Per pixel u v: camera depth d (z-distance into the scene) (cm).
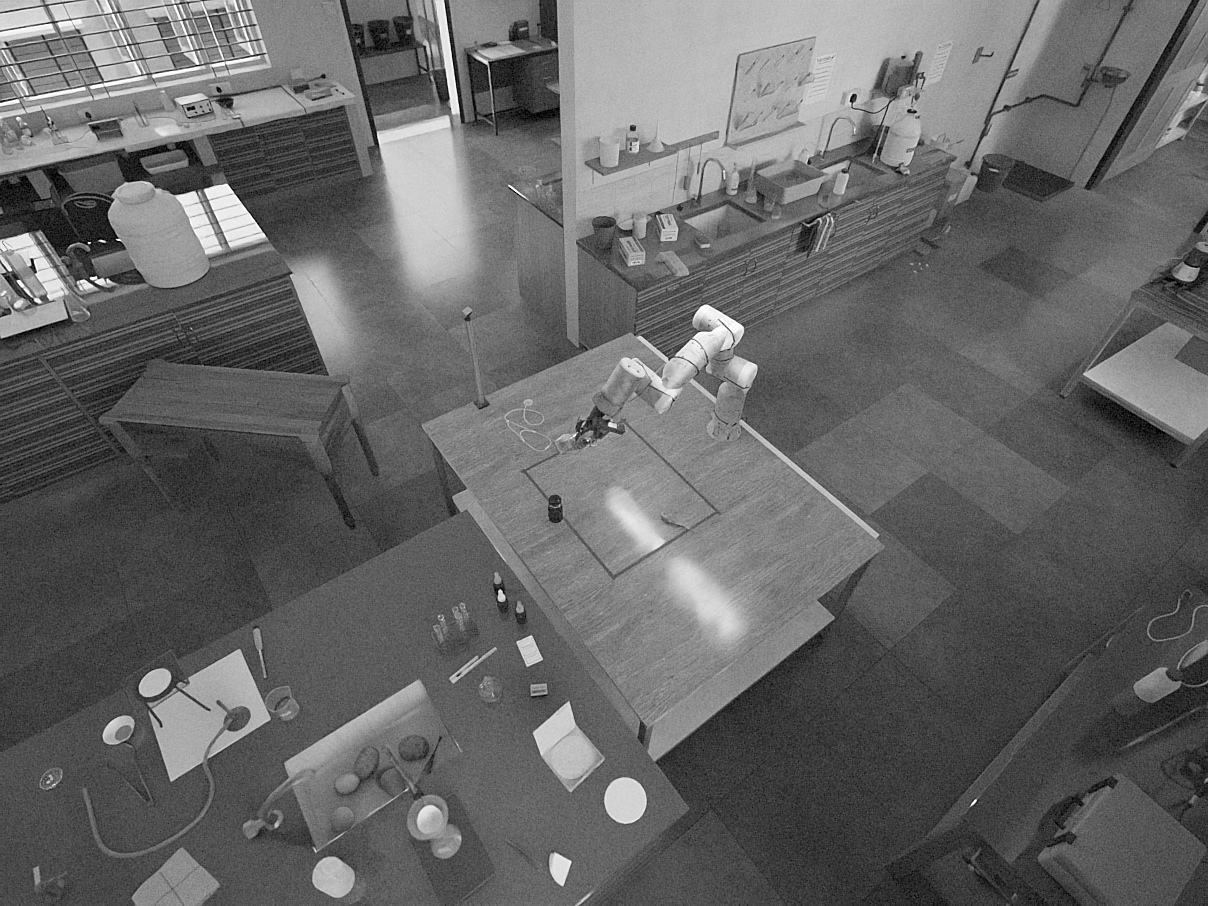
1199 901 185.4
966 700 305.0
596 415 231.7
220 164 571.0
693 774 281.2
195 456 398.4
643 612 243.4
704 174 440.7
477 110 749.3
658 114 387.1
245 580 341.0
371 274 535.3
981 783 260.1
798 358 472.2
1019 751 212.8
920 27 482.5
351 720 207.6
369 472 392.3
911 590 344.4
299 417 315.7
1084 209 636.9
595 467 291.0
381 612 231.4
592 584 251.0
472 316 498.8
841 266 506.5
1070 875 182.6
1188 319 368.8
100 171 517.8
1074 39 620.4
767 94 427.1
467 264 547.7
